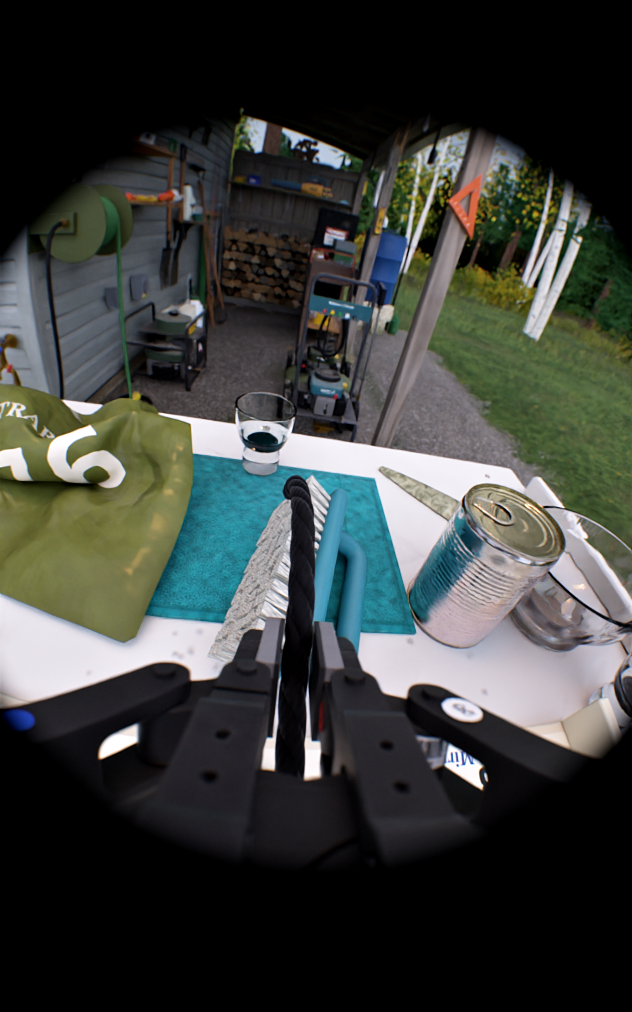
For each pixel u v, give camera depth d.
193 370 2.683
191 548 0.281
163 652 0.216
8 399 0.262
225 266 4.317
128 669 0.203
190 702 0.072
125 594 0.219
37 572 0.216
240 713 0.056
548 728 0.212
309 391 2.025
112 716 0.056
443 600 0.245
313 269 3.204
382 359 3.927
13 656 0.187
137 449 0.293
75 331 1.658
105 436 0.283
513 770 0.054
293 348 3.587
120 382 2.314
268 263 4.366
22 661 0.187
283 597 0.194
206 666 0.216
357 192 4.138
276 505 0.341
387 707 0.071
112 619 0.211
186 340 2.140
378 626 0.260
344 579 0.275
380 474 0.431
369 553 0.317
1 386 0.269
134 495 0.283
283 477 0.379
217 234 3.849
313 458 0.428
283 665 0.114
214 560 0.276
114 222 1.266
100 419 0.389
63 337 1.566
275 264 4.390
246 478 0.365
